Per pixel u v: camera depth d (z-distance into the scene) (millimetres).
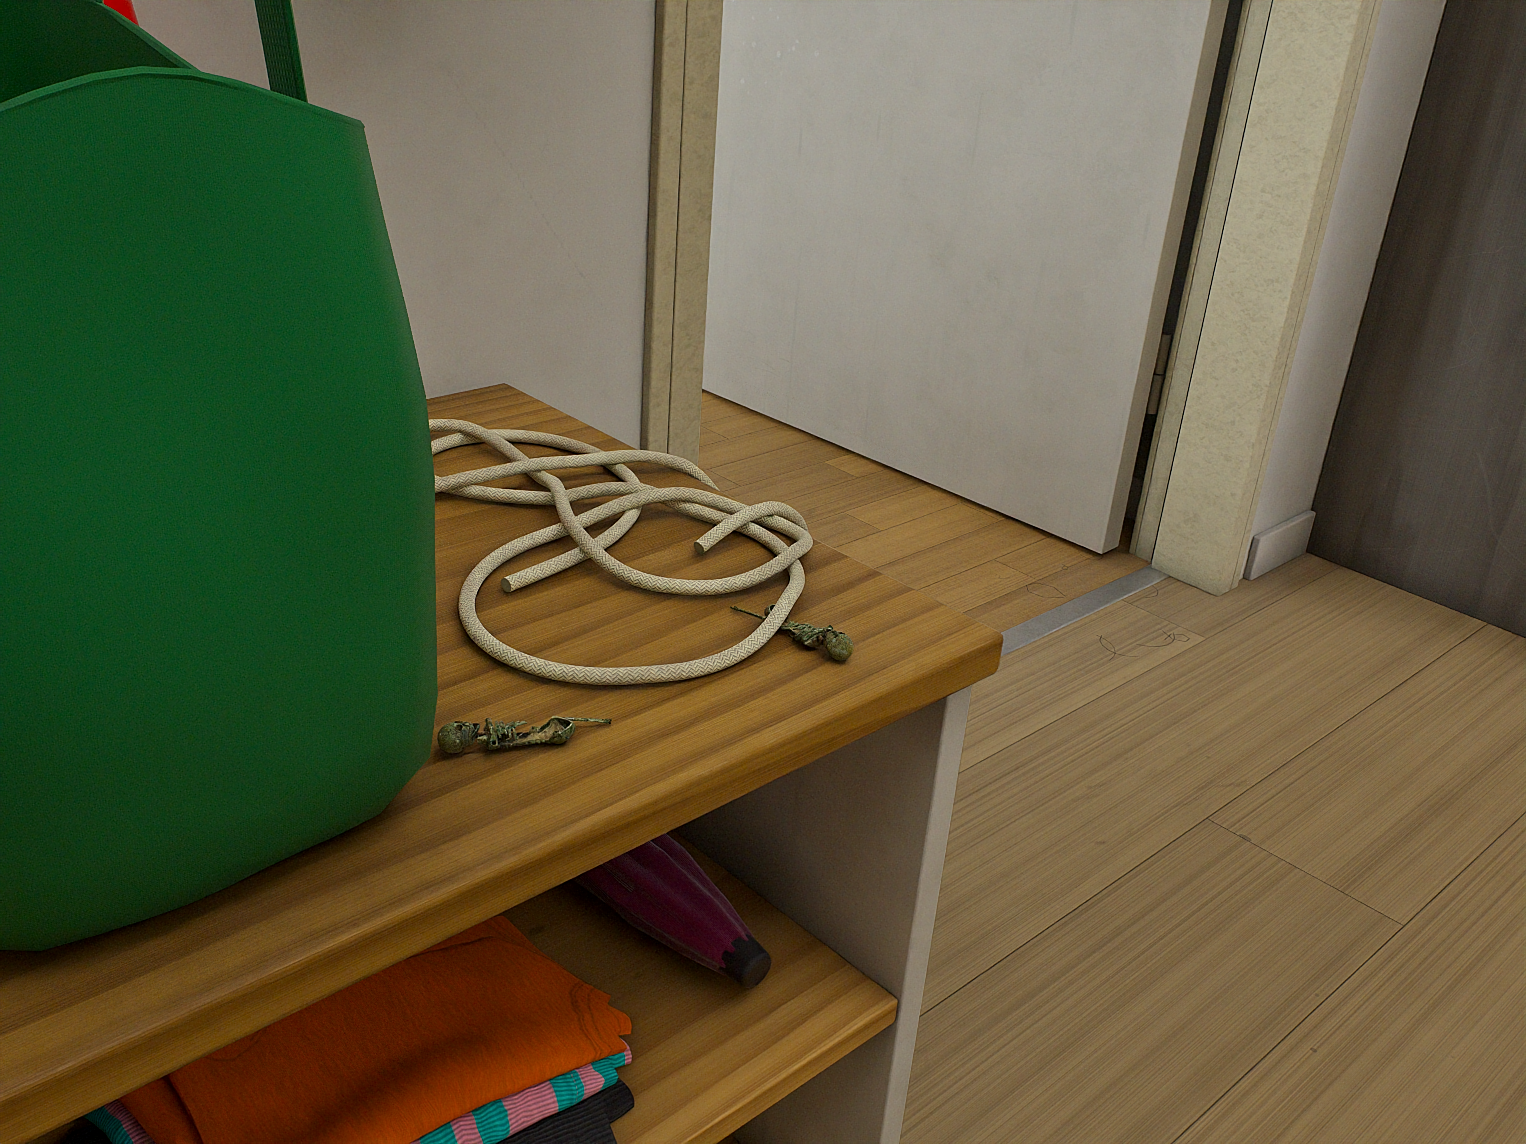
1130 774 1381
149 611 368
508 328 882
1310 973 1143
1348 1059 1061
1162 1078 1030
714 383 2235
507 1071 614
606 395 958
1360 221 1646
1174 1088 1023
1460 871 1279
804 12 1905
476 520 707
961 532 1859
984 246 1806
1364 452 1788
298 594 402
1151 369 1723
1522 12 1531
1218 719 1485
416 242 816
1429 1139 997
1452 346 1676
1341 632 1683
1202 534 1734
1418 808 1364
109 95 325
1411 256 1683
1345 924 1201
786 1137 842
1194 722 1476
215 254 355
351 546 409
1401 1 1515
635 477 749
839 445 2105
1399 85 1585
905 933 714
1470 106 1593
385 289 395
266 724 411
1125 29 1592
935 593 1696
